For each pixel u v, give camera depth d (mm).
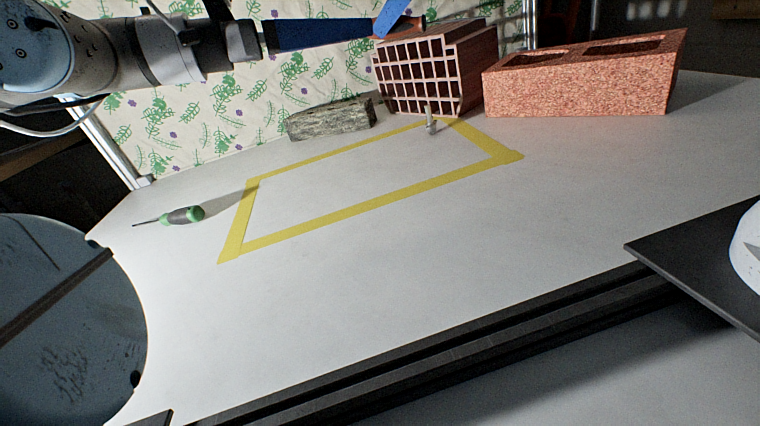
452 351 246
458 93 725
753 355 219
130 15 793
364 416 250
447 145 630
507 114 658
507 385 245
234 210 649
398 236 434
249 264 475
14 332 103
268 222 567
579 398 226
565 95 574
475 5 934
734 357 221
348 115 834
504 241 372
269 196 659
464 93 694
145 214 769
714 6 971
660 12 1158
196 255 540
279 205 611
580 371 240
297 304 379
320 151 802
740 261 227
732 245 240
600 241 335
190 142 961
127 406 324
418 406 250
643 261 263
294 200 612
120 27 298
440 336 259
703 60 1081
